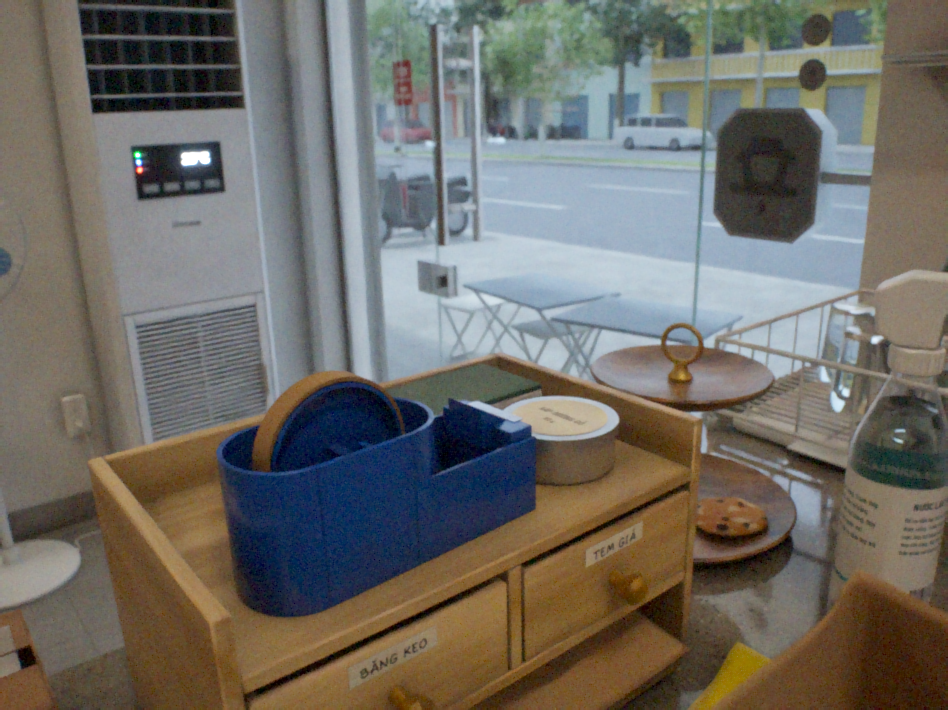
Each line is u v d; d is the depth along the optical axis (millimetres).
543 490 472
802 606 584
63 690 512
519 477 434
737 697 171
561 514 443
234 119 2296
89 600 2134
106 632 1996
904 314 487
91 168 2094
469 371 591
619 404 535
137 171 2153
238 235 2383
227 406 2486
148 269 2235
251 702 325
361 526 365
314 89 2655
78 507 2548
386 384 569
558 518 439
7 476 2393
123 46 2242
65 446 2487
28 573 2203
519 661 428
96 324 2378
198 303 2350
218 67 2255
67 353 2431
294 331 2921
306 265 2873
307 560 350
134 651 464
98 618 2055
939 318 477
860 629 215
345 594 367
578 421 493
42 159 2267
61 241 2350
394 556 383
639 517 470
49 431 2446
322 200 2767
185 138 2219
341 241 2829
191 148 2233
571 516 441
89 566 2302
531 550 413
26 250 2030
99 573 2265
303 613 357
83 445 2522
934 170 1150
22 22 2155
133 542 390
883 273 1244
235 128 2304
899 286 484
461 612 390
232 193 2342
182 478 483
